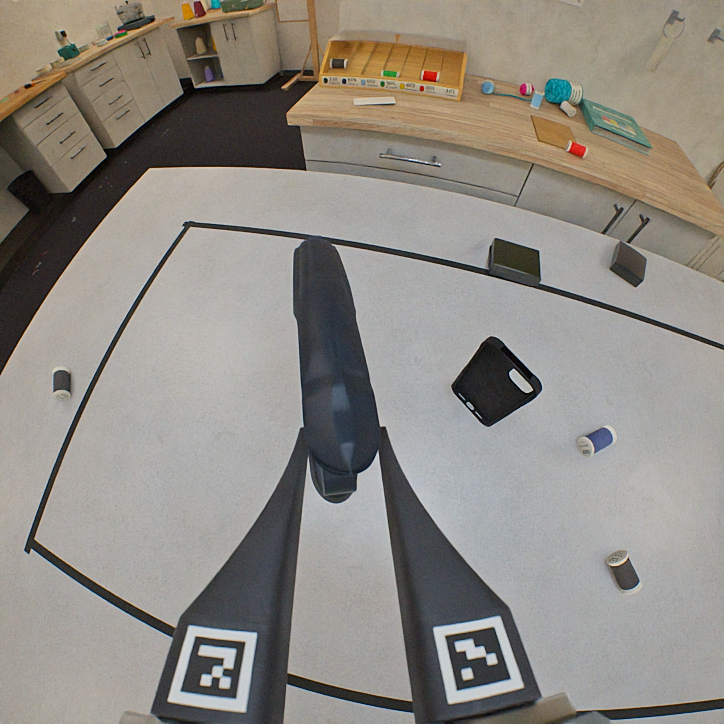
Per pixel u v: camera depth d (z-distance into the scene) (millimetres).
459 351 461
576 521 352
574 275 531
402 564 77
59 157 1655
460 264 533
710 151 764
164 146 2203
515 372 446
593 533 343
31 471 364
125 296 508
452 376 444
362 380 138
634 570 295
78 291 518
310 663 284
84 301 506
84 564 315
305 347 145
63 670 246
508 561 336
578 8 588
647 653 263
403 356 457
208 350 460
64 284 528
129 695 245
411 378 442
